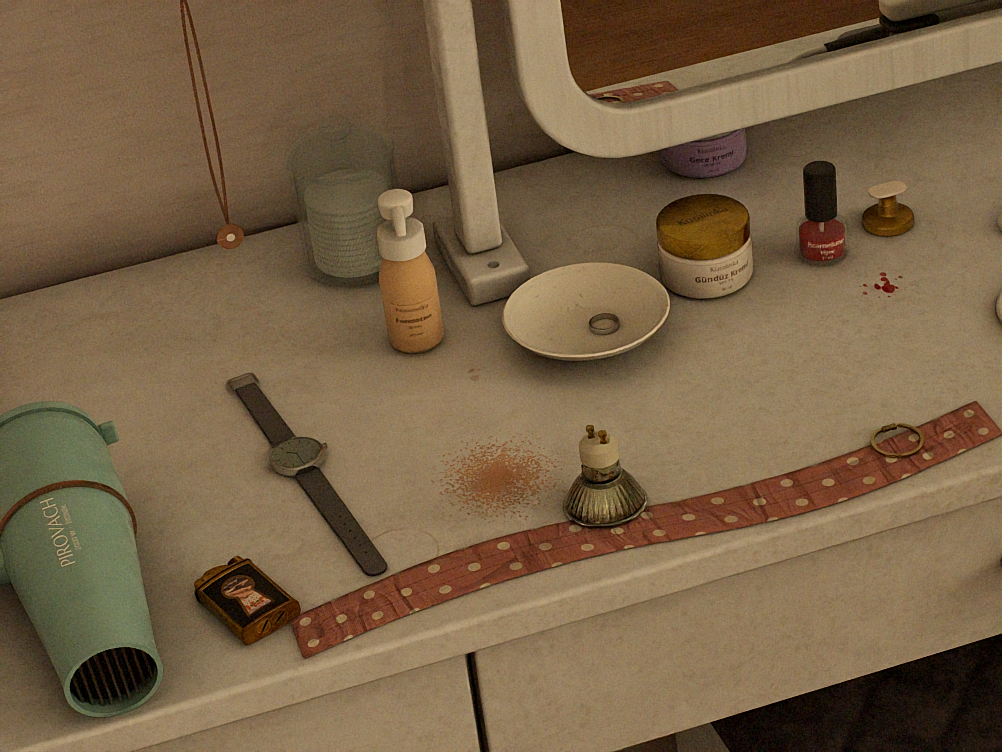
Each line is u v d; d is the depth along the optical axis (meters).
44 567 1.386
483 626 1.410
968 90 1.833
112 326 1.700
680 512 1.462
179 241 1.786
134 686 1.373
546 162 1.816
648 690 1.500
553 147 1.840
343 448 1.554
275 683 1.386
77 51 1.685
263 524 1.500
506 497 1.495
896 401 1.530
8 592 1.474
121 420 1.606
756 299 1.639
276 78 1.741
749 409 1.540
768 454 1.501
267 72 1.736
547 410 1.563
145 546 1.495
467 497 1.499
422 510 1.494
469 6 1.579
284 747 1.437
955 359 1.559
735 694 1.524
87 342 1.687
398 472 1.528
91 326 1.703
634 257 1.698
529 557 1.444
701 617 1.482
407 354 1.632
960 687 1.791
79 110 1.708
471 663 1.464
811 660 1.529
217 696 1.380
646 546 1.443
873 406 1.529
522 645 1.451
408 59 1.764
